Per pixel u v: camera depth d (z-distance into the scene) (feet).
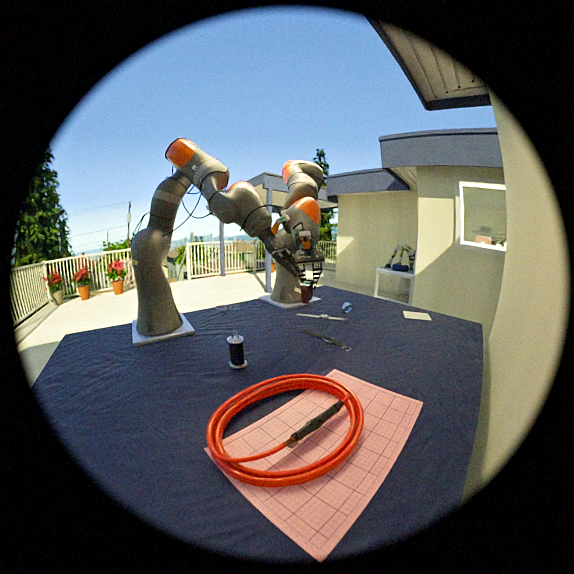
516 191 1.503
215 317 3.370
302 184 2.780
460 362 1.841
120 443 0.806
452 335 2.554
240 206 1.981
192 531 0.429
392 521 0.483
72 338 1.887
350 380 1.836
